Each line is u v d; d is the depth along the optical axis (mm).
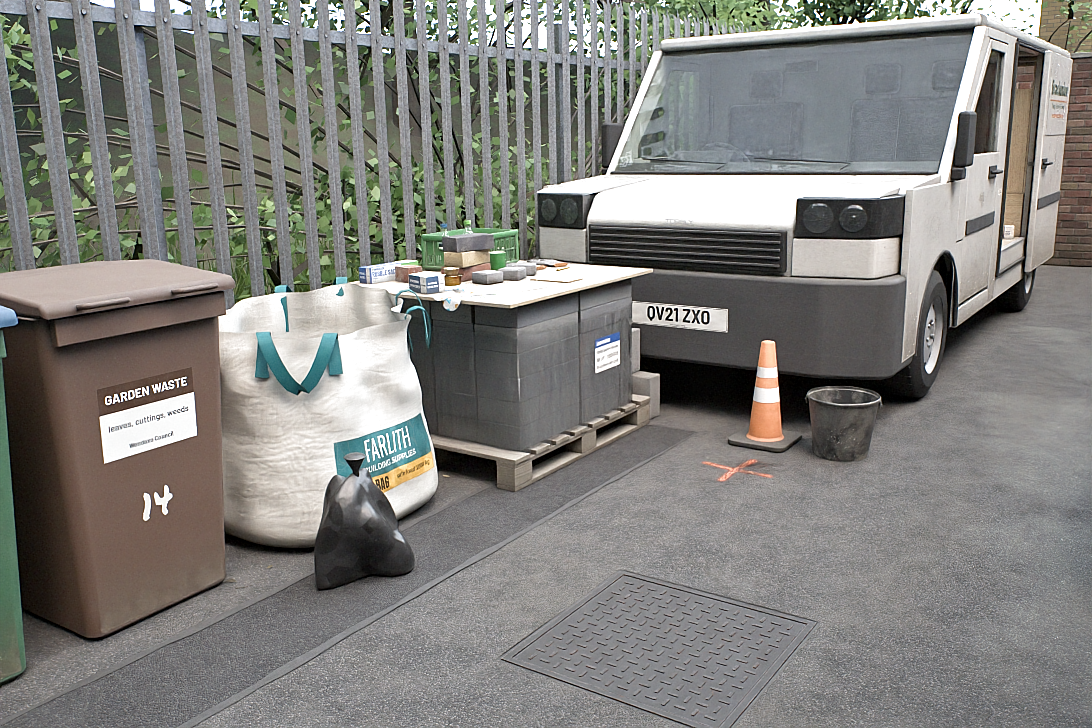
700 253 4559
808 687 2421
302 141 4056
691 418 4746
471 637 2701
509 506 3657
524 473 3842
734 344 4548
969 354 5972
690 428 4584
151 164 3559
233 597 2970
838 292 4245
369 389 3356
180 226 3631
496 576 3080
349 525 2951
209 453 2926
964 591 2911
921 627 2707
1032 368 5584
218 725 2317
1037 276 9065
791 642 2644
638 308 4806
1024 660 2524
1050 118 6750
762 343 4257
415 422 3524
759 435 4303
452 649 2641
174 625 2803
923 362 4820
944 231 4804
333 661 2595
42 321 2440
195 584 2959
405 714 2348
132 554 2756
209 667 2576
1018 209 6845
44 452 2580
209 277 2804
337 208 4271
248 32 3791
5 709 2404
